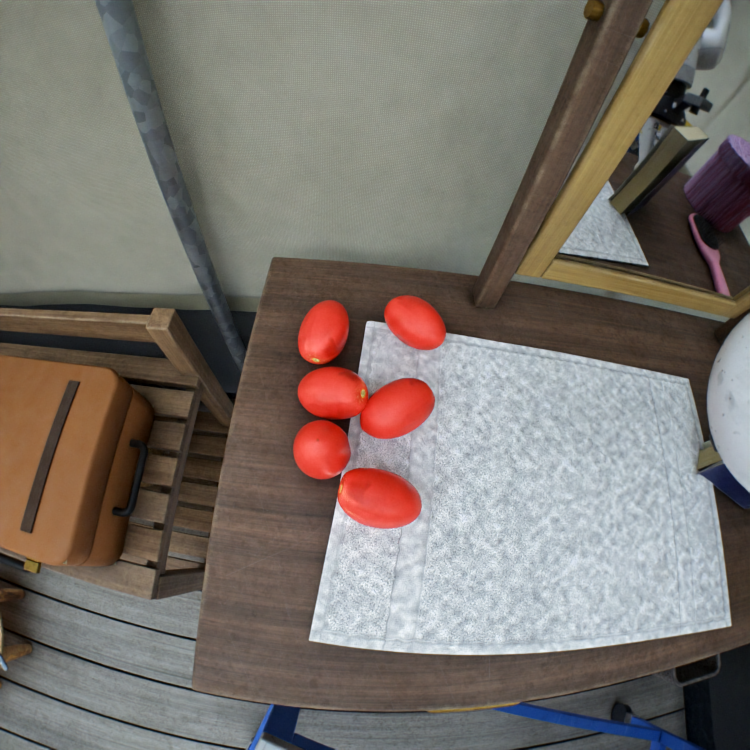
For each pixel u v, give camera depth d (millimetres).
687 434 368
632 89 190
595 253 365
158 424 630
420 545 301
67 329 572
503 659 254
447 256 523
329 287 440
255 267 578
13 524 379
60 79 277
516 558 297
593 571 290
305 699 232
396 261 532
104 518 465
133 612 802
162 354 853
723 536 306
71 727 607
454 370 390
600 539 305
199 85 318
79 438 456
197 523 822
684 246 326
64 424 463
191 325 730
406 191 426
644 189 275
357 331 411
